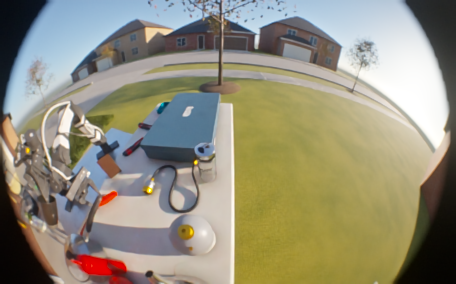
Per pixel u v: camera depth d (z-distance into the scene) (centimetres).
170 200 39.2
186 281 17.2
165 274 20.4
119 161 50.2
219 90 291.1
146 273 13.4
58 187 14.5
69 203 29.1
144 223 32.0
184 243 17.6
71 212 26.9
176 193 42.4
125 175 45.0
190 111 66.4
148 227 31.2
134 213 33.8
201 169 40.8
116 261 16.6
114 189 38.9
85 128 40.5
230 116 82.0
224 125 74.5
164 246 27.5
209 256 27.0
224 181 47.6
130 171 47.0
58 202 25.5
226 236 32.2
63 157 20.0
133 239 26.6
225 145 62.3
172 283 15.2
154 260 23.2
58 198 27.2
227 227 34.5
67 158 21.9
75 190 19.0
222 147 61.2
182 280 17.3
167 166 50.2
